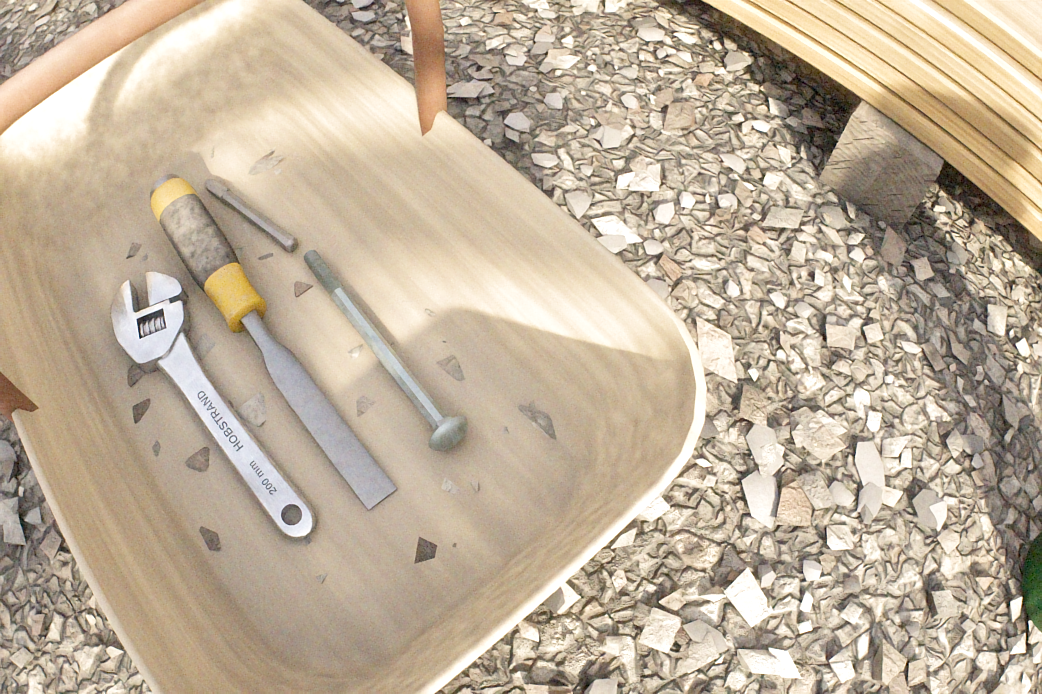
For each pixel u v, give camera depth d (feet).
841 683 1.098
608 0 1.918
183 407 1.249
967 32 1.146
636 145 1.650
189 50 1.399
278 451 1.225
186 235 1.309
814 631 1.144
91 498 0.905
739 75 1.821
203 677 0.814
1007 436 1.331
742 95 1.778
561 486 1.223
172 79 1.410
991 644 1.126
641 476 0.961
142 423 1.226
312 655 1.057
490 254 1.235
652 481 0.895
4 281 1.083
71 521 0.809
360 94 1.302
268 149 1.563
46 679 0.982
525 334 1.265
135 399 1.248
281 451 1.226
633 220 1.536
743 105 1.757
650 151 1.645
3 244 1.169
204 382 1.241
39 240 1.302
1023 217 1.302
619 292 1.054
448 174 1.219
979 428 1.352
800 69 1.867
